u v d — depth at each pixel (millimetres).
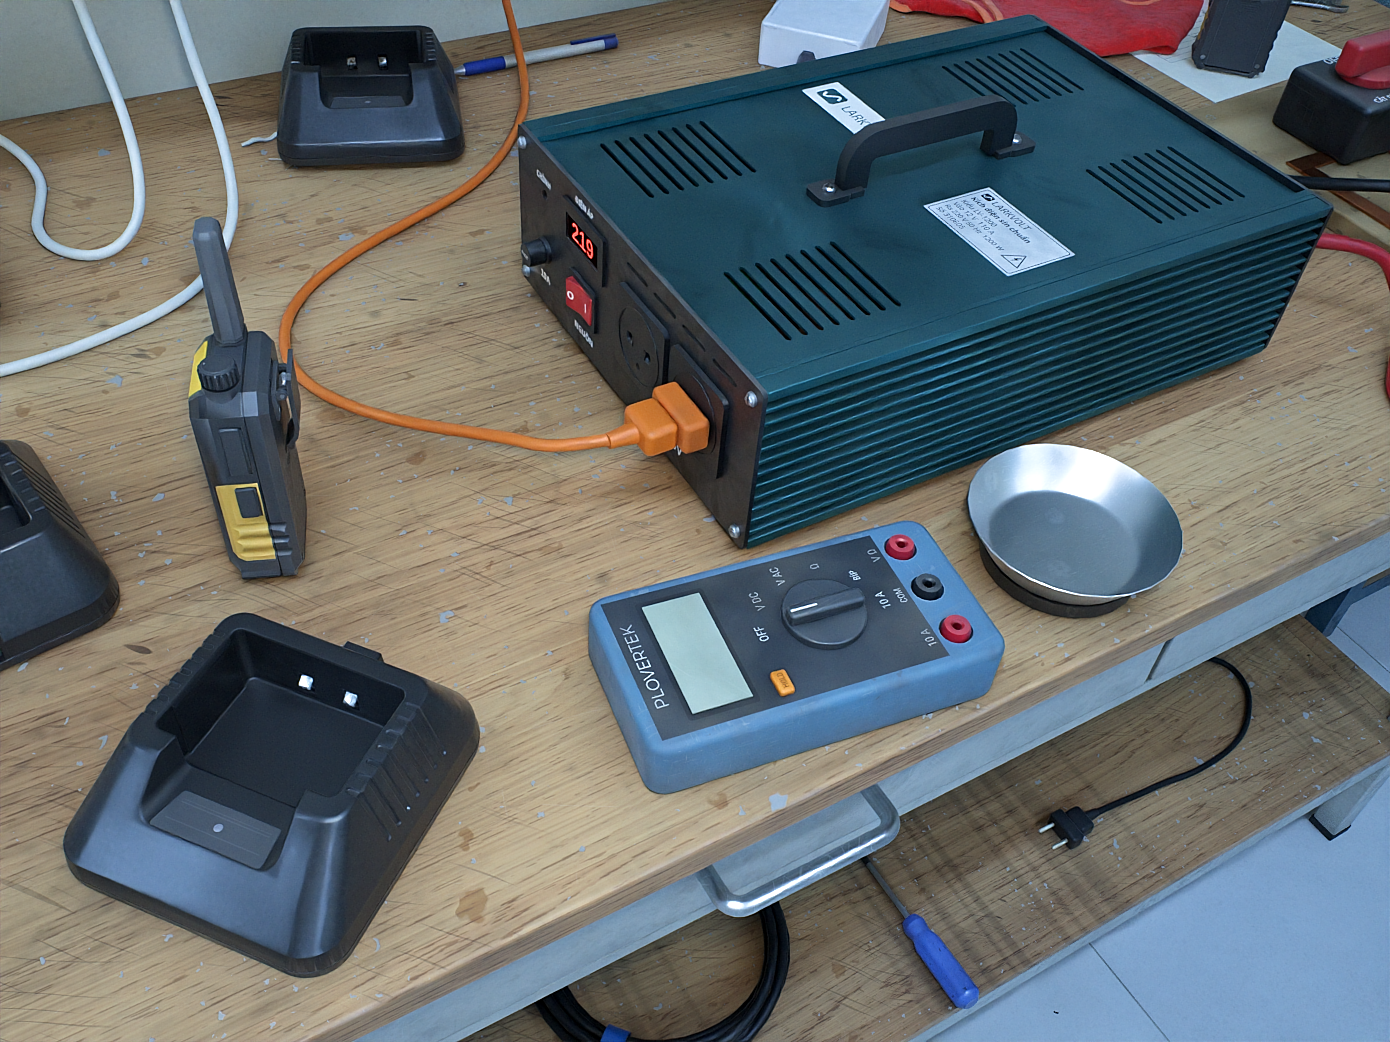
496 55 987
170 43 901
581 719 564
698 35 1035
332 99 854
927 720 576
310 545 624
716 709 530
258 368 542
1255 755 1292
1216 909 1393
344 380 710
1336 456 724
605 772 546
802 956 1109
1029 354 647
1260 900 1404
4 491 600
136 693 557
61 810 516
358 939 482
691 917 679
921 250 653
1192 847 1213
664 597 571
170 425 675
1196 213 697
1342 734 1318
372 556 621
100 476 646
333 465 663
